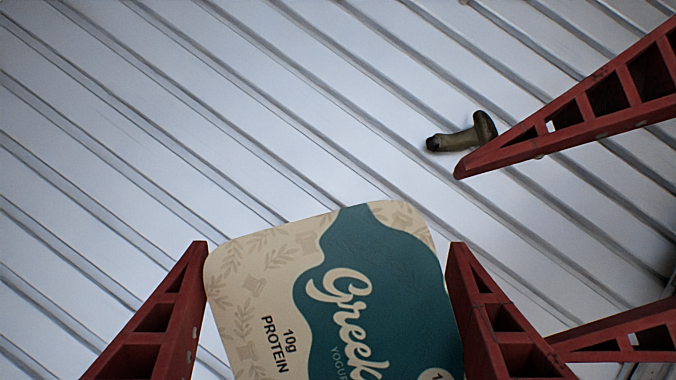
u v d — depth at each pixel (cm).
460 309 15.2
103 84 46.2
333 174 46.5
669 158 50.2
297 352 15.3
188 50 47.7
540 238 47.3
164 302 14.0
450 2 51.4
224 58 47.8
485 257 47.2
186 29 48.0
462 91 50.8
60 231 43.2
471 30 50.9
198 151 45.7
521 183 49.4
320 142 48.3
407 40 50.0
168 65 47.1
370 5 50.4
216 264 15.1
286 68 48.3
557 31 51.9
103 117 45.5
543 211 47.8
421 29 50.4
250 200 46.5
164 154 45.4
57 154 44.5
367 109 48.1
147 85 46.5
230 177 45.5
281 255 14.8
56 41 46.6
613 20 52.8
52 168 44.2
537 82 50.5
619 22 53.8
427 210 46.8
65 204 43.7
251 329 15.3
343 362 15.2
